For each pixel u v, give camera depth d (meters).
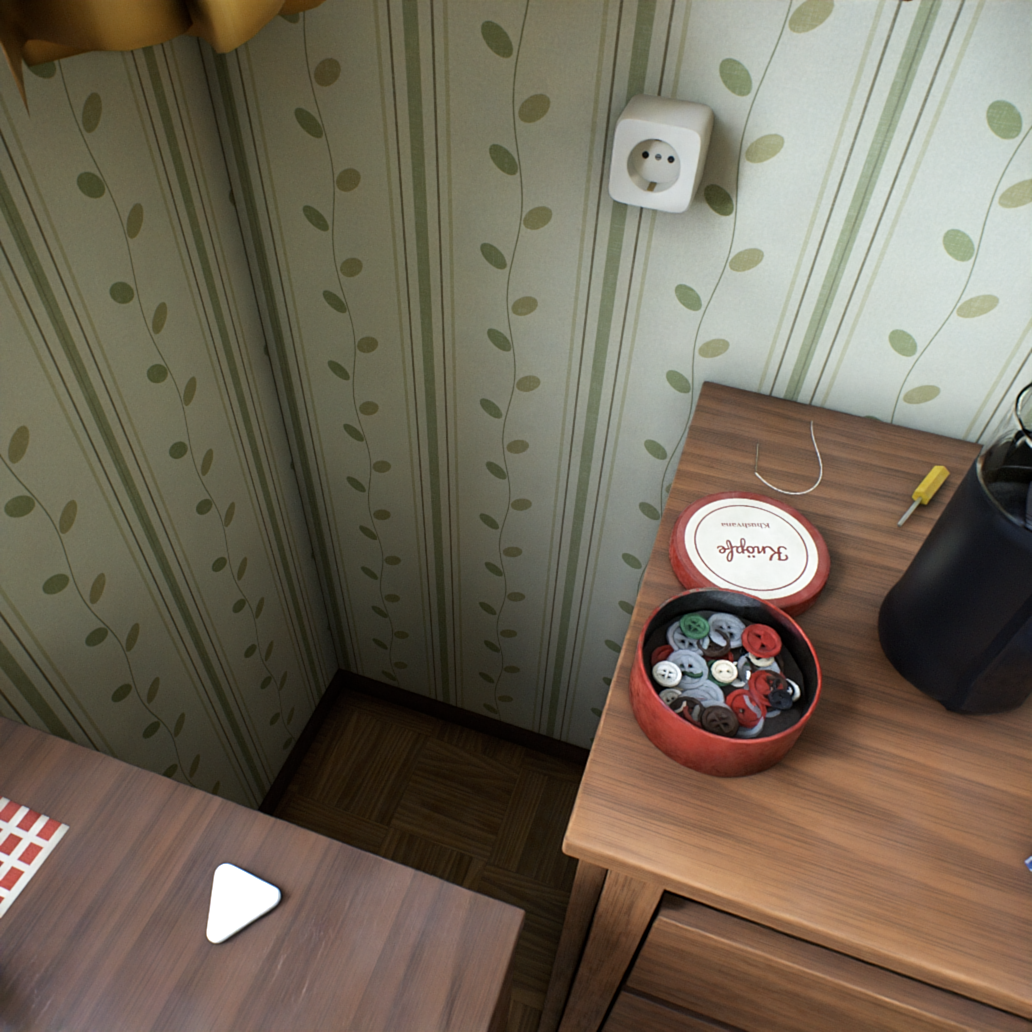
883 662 0.560
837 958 0.509
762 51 0.566
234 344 0.863
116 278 0.679
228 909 0.473
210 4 0.370
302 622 1.214
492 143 0.674
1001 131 0.553
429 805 1.305
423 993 0.453
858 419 0.729
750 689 0.509
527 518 0.981
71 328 0.647
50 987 0.449
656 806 0.487
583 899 0.598
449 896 0.488
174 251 0.737
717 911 0.526
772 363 0.731
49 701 0.736
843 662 0.559
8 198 0.564
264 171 0.764
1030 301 0.623
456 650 1.242
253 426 0.942
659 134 0.583
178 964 0.459
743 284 0.688
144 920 0.473
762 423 0.721
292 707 1.262
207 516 0.900
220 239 0.795
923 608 0.512
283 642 1.170
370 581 1.187
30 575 0.674
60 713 0.754
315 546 1.171
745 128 0.604
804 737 0.520
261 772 1.215
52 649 0.722
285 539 1.092
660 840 0.474
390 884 0.491
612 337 0.766
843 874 0.464
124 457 0.746
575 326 0.771
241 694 1.088
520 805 1.310
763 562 0.597
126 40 0.360
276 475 1.023
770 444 0.703
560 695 1.235
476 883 1.228
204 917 0.475
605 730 0.519
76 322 0.650
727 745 0.471
